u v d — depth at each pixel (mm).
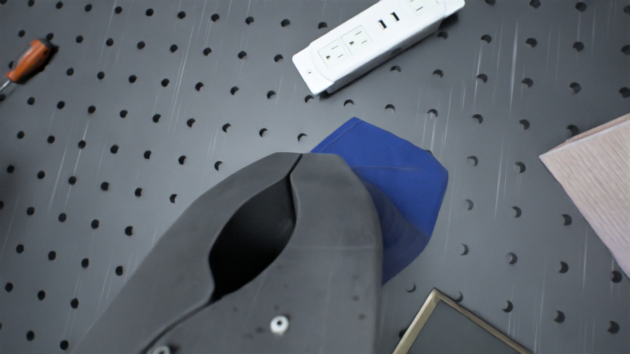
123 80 449
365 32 364
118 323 71
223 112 422
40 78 468
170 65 443
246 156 408
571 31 378
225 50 435
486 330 303
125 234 414
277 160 132
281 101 413
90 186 431
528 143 365
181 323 70
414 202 356
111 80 452
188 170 416
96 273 412
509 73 380
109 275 409
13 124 463
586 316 332
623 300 330
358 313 69
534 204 355
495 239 355
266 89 418
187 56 441
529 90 374
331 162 129
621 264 331
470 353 301
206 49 443
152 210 414
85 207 428
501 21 390
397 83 396
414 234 314
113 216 420
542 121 367
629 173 268
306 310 70
